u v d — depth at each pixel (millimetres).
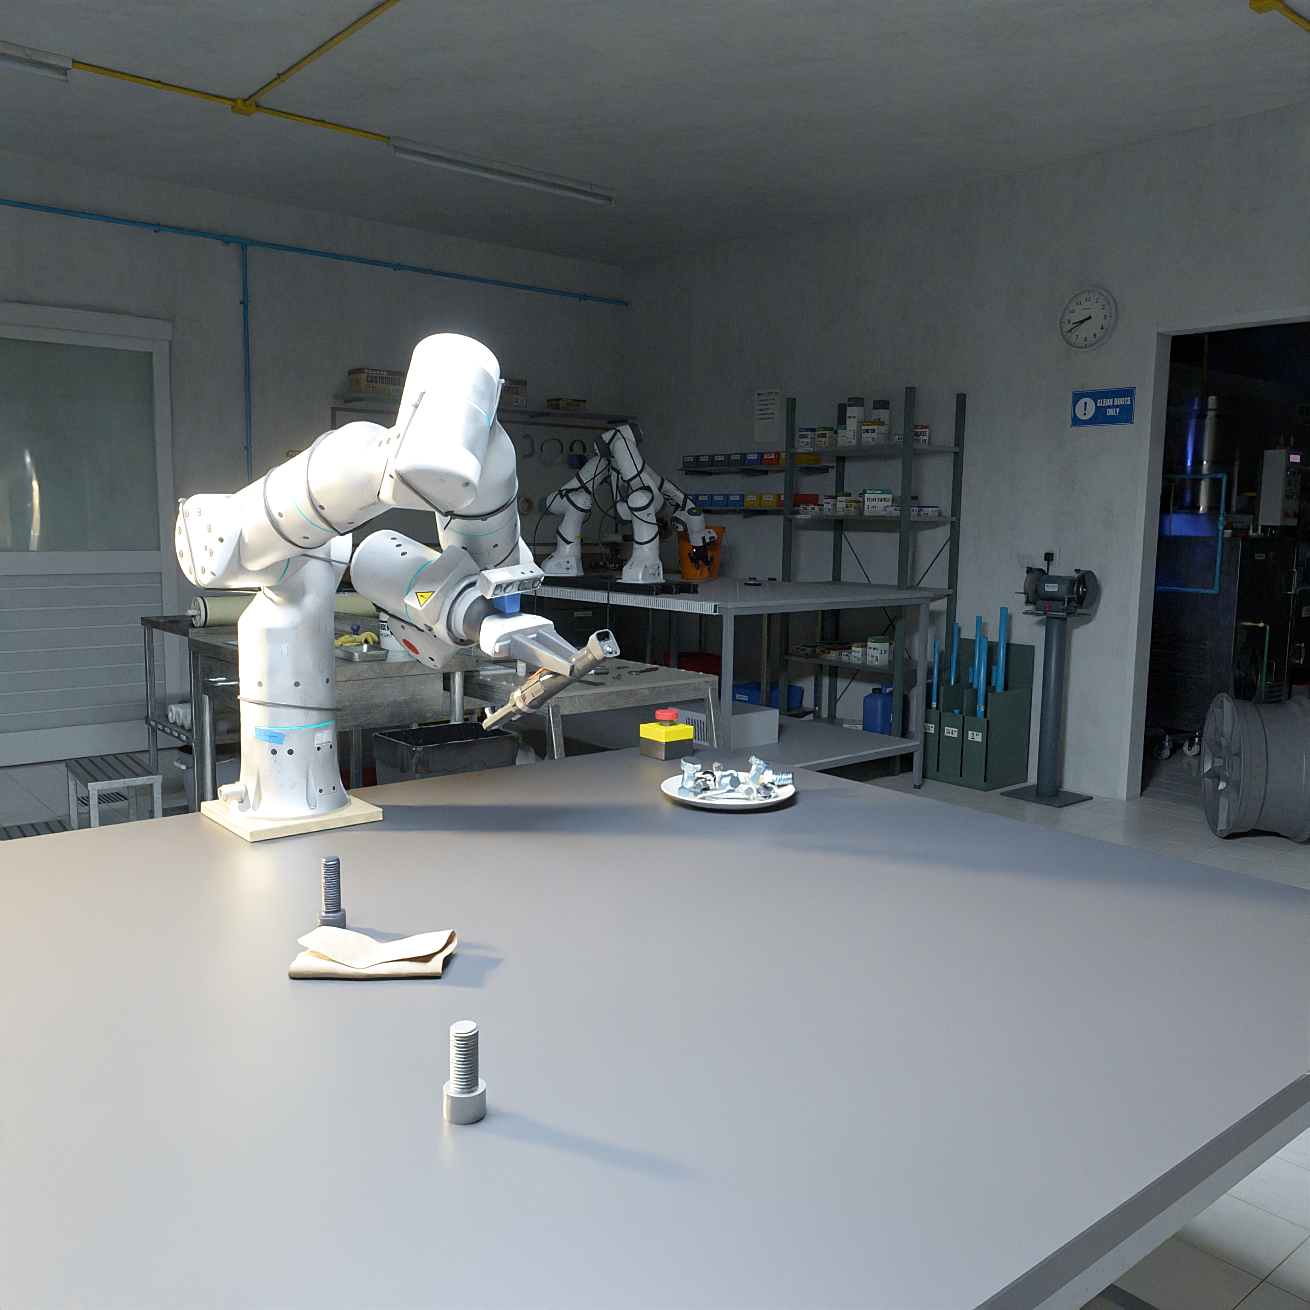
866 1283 644
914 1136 798
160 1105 825
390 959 1056
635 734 5409
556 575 5328
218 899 1262
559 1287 637
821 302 6362
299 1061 894
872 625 6245
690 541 5624
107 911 1219
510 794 1753
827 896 1302
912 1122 817
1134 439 5056
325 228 6318
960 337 5697
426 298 6747
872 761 5981
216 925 1183
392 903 1257
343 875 1351
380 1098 839
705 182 5651
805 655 6092
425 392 1238
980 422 5644
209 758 3597
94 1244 668
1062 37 3897
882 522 6145
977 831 1583
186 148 5237
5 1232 678
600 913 1235
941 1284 644
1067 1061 912
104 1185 726
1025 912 1258
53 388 5547
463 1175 743
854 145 5057
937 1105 841
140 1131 790
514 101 4579
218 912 1221
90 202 5565
